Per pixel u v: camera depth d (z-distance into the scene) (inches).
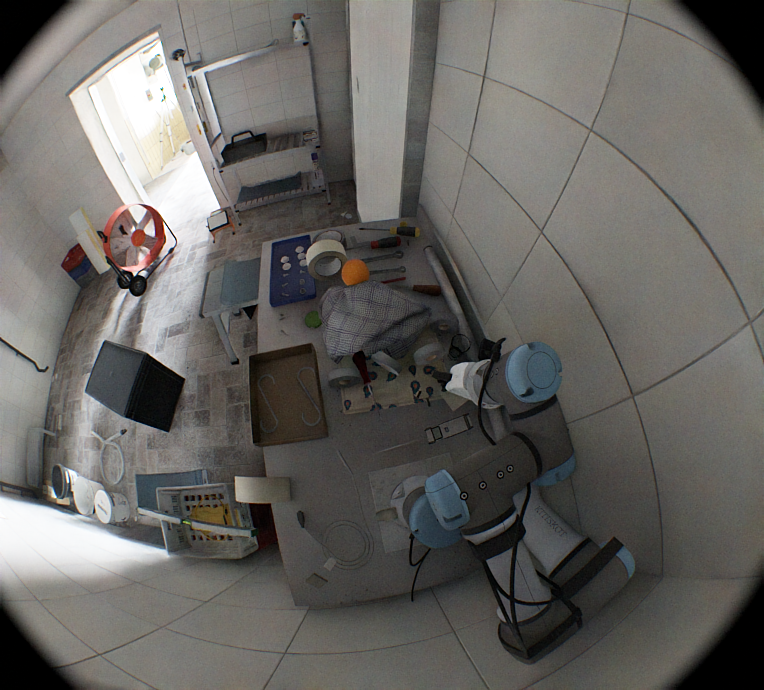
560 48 5.60
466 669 5.76
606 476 10.88
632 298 8.76
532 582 6.09
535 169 12.95
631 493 8.55
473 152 19.02
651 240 6.76
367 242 33.28
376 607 15.47
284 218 87.75
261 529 35.97
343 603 15.30
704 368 4.77
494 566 6.93
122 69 48.32
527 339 18.95
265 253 32.92
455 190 24.57
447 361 25.78
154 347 63.42
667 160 4.19
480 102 14.91
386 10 15.85
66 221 55.12
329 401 23.94
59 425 46.32
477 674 5.10
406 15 13.34
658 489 6.64
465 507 7.86
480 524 7.62
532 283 16.99
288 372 25.08
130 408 39.44
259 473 49.69
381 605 15.72
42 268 49.36
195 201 100.58
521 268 17.87
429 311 26.68
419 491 15.35
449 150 22.84
